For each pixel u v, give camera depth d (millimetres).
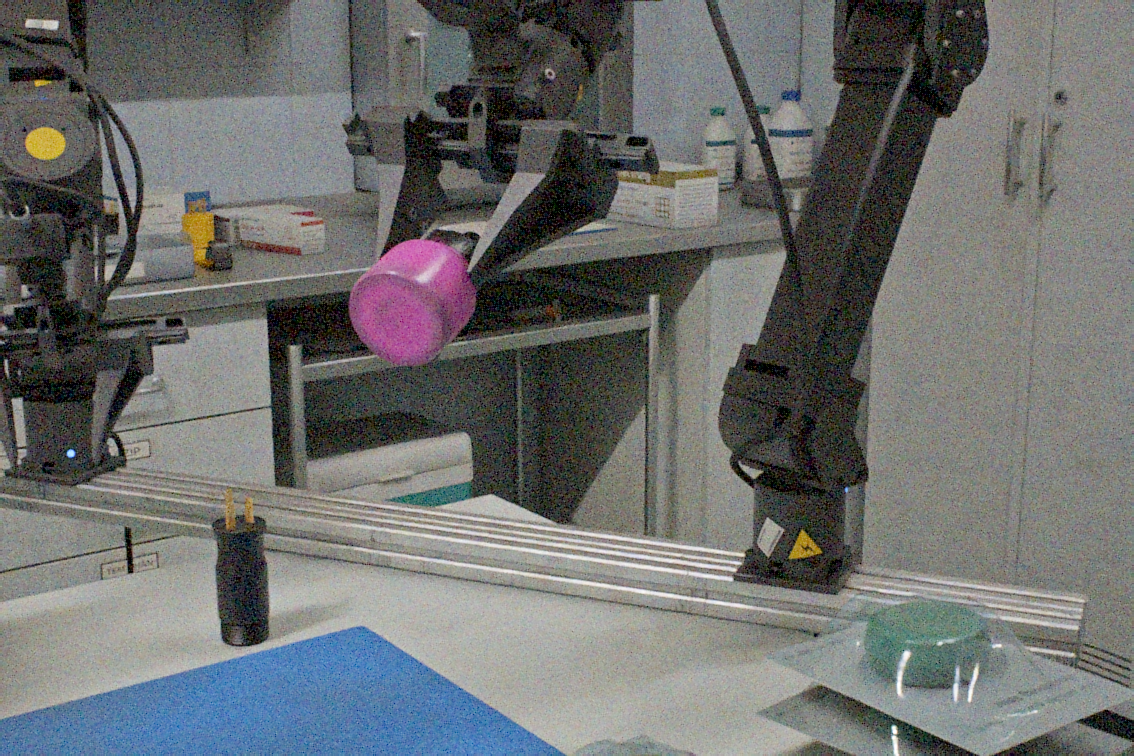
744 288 2991
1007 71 2758
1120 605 2722
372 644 986
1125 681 2736
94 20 2720
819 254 985
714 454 3026
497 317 2874
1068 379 2745
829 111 3695
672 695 920
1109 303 2655
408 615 1044
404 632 1015
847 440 980
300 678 936
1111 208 2625
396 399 3242
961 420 2957
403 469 2776
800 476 995
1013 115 2713
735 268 2967
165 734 863
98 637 1008
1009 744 710
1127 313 2628
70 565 2281
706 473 3028
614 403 3237
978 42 994
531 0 785
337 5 2993
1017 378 2836
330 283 2418
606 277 3199
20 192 965
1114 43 2576
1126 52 2560
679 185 2843
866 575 1029
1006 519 2902
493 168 766
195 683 929
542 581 1082
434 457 2813
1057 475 2793
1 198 988
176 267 2346
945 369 2972
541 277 3390
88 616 1043
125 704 901
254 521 992
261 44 2915
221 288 2310
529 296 3084
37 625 1028
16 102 1033
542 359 3431
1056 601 982
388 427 2916
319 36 2983
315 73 2992
